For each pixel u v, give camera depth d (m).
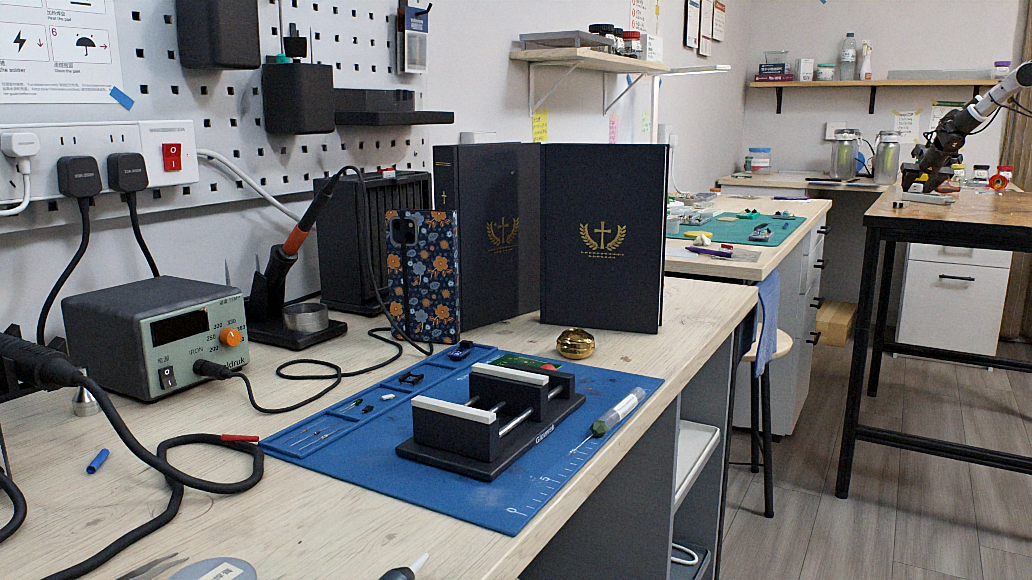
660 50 1.923
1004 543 1.661
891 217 1.664
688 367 0.762
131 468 0.535
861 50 3.235
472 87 1.391
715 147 3.118
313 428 0.599
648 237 0.831
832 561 1.615
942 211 1.754
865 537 1.705
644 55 1.852
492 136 1.416
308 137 1.004
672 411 0.863
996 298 2.717
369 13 1.112
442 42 1.288
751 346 1.731
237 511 0.477
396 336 0.840
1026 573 1.546
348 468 0.530
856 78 3.272
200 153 0.836
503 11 1.458
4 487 0.455
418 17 1.142
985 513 1.792
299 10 0.961
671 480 0.885
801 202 2.289
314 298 1.041
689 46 2.616
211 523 0.462
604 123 1.991
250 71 0.903
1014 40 2.929
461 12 1.329
